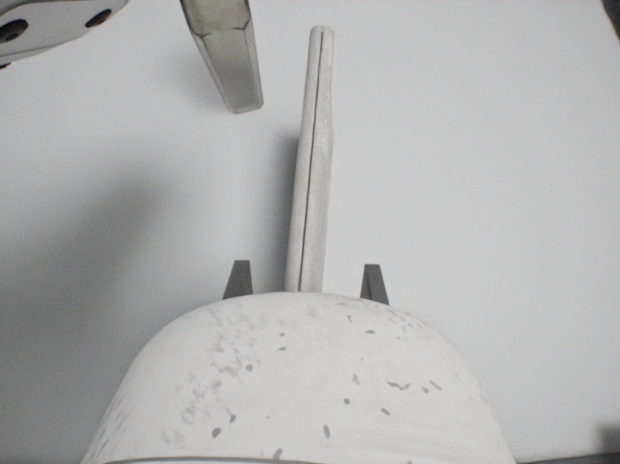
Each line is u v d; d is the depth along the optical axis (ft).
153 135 0.757
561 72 0.793
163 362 0.181
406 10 0.831
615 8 0.813
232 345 0.175
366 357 0.169
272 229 0.709
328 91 0.427
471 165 0.740
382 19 0.825
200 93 0.780
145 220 0.714
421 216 0.715
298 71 0.792
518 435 0.621
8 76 0.793
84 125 0.763
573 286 0.682
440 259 0.695
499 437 0.171
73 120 0.766
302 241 0.381
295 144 0.751
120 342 0.659
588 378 0.643
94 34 0.818
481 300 0.676
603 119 0.765
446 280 0.685
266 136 0.755
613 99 0.777
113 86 0.785
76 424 0.626
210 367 0.166
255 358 0.166
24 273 0.689
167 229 0.709
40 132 0.760
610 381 0.641
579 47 0.809
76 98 0.778
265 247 0.701
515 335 0.661
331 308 0.198
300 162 0.405
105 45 0.810
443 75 0.790
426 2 0.837
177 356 0.180
